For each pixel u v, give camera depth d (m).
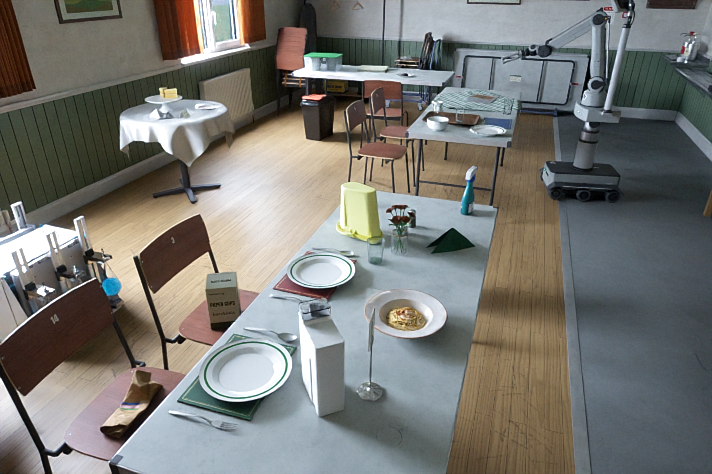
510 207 4.322
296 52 6.659
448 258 2.051
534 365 2.562
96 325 1.768
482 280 1.904
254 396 1.337
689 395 2.384
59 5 3.804
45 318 1.587
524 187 4.737
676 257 3.565
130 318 2.891
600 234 3.877
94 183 4.392
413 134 3.709
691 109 6.408
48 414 2.257
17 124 3.644
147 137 3.901
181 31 5.087
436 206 2.515
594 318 2.919
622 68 6.921
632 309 3.001
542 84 7.141
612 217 4.155
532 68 7.093
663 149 5.819
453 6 7.268
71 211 4.192
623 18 6.676
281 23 7.198
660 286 3.227
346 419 1.302
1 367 1.452
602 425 2.221
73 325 1.684
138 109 4.288
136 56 4.652
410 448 1.223
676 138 6.224
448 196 4.531
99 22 4.201
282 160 5.387
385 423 1.291
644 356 2.628
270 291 1.828
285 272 1.946
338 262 1.979
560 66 6.970
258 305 1.750
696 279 3.305
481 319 2.904
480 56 7.205
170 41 4.954
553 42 4.258
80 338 1.709
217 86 5.771
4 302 2.505
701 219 4.131
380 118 5.395
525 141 6.069
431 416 1.313
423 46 7.030
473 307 1.747
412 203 2.547
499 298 3.095
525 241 3.767
